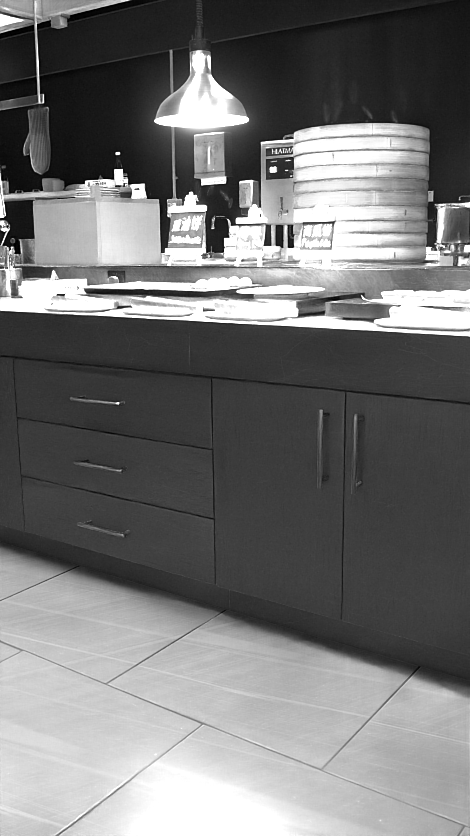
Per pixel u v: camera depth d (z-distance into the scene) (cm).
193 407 226.1
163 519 240.1
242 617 236.3
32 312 254.9
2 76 690.8
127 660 212.8
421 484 190.6
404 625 199.7
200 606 244.0
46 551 284.2
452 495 186.6
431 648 204.0
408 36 490.5
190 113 237.6
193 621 234.4
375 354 189.9
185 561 237.9
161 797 159.0
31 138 390.6
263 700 193.1
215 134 571.0
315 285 263.1
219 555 230.1
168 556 241.5
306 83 535.0
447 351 179.7
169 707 190.6
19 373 265.8
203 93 239.6
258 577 223.4
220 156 571.9
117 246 356.4
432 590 193.7
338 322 207.8
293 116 544.8
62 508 265.1
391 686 198.2
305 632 225.8
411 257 304.4
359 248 298.4
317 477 201.8
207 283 254.4
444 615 193.0
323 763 169.1
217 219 594.8
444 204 453.8
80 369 249.1
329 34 519.6
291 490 212.1
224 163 571.5
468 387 178.4
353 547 204.2
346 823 150.9
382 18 497.7
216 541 229.8
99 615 238.9
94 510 256.5
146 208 368.8
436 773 164.7
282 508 214.7
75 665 210.4
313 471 207.2
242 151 572.5
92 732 181.0
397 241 299.8
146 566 257.1
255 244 279.4
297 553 214.5
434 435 186.6
